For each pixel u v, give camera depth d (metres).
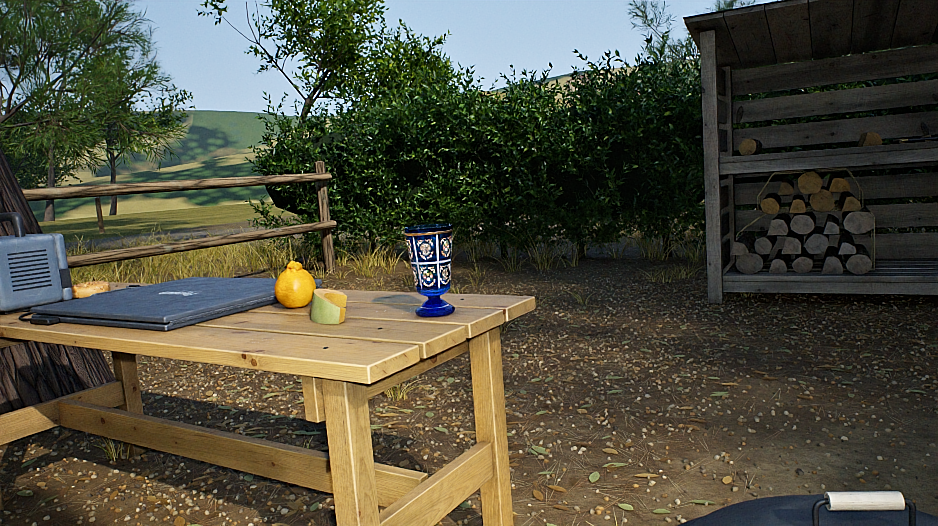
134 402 1.725
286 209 6.108
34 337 1.161
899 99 3.017
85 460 1.721
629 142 4.379
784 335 2.409
